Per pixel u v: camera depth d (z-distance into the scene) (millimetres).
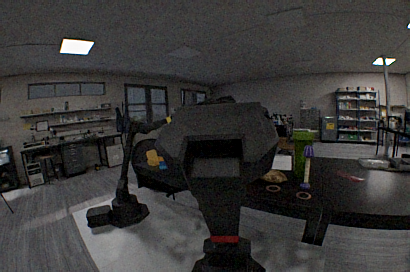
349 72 4207
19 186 2101
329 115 5003
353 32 1847
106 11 1486
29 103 2383
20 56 1491
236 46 3194
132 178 2848
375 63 2827
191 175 117
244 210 1663
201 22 2186
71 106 3289
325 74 4789
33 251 772
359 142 4391
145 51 3059
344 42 2325
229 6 1774
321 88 4999
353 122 4470
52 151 2955
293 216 465
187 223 614
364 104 4092
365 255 686
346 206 376
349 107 4246
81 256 930
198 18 2063
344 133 4746
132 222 601
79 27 1610
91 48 2355
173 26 2231
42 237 998
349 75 4234
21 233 915
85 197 2011
